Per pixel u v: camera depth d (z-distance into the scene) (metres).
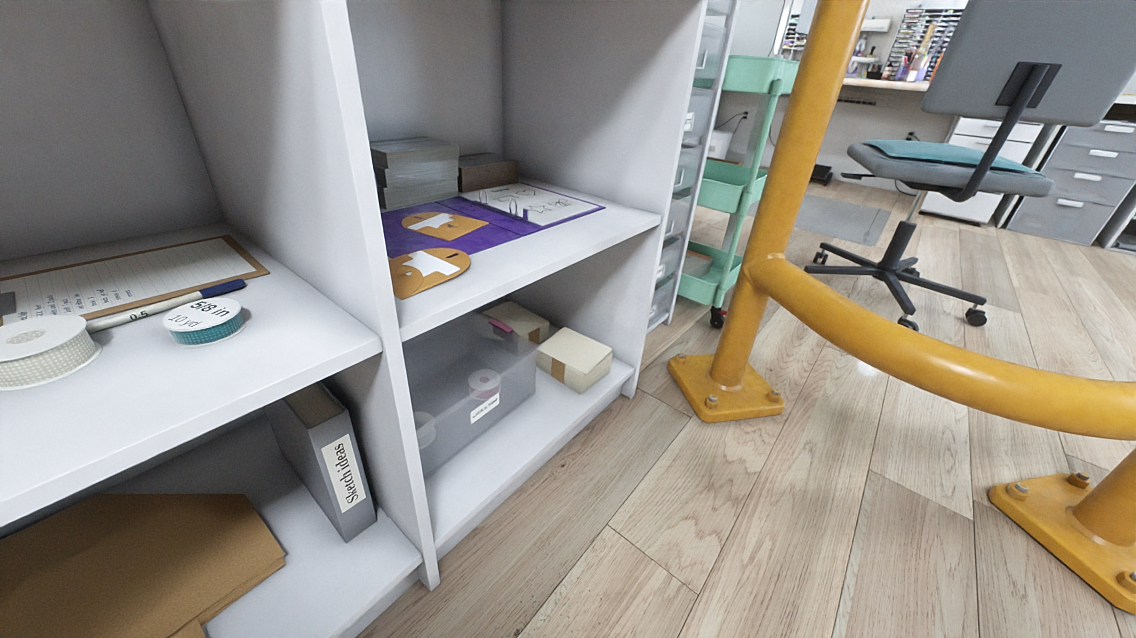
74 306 0.427
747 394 1.063
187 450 0.735
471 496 0.696
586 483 0.846
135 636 0.492
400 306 0.474
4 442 0.289
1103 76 1.031
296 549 0.605
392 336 0.427
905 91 3.113
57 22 0.475
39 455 0.282
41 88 0.483
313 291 0.490
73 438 0.295
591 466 0.882
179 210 0.613
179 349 0.385
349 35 0.304
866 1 0.685
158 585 0.539
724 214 2.500
